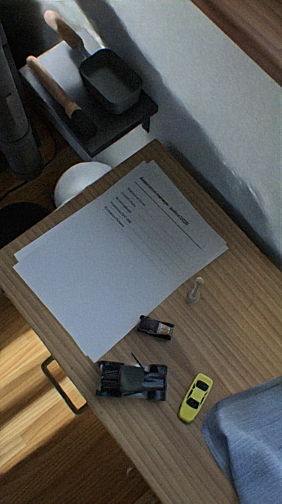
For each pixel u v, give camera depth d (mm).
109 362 756
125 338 795
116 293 816
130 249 840
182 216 860
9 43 1406
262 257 839
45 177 1481
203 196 874
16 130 1083
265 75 580
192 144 852
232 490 726
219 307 812
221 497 723
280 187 706
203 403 764
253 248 844
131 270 829
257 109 635
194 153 867
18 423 1262
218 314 808
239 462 708
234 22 523
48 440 1250
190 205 868
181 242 845
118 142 1166
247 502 696
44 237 847
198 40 646
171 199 870
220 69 647
